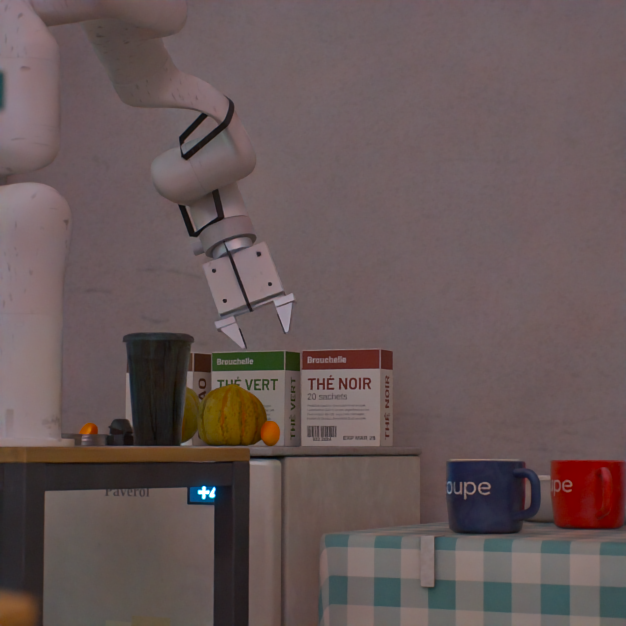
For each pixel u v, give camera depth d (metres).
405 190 2.830
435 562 1.877
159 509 2.323
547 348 2.702
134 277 3.051
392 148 2.846
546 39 2.740
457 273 2.778
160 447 2.125
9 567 1.763
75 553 2.378
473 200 2.775
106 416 3.055
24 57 2.019
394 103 2.850
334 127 2.896
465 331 2.765
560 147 2.717
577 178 2.700
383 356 2.627
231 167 2.319
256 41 2.976
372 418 2.613
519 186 2.742
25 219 1.991
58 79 2.053
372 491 2.530
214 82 3.007
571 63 2.719
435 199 2.805
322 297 2.883
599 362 2.663
